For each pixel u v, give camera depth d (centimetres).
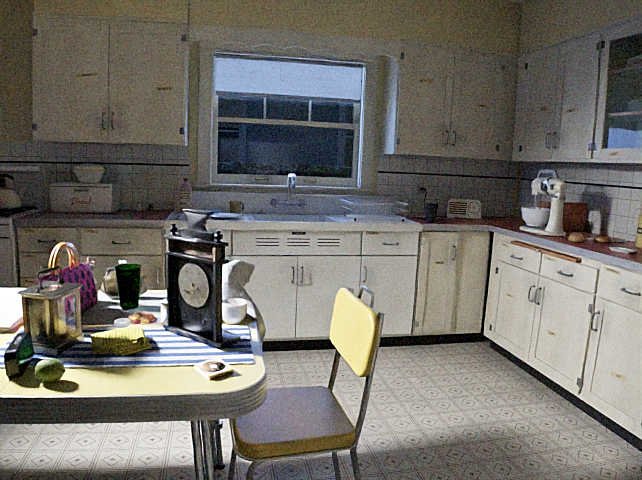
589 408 251.3
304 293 321.4
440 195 395.7
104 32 297.7
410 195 390.4
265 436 145.8
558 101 310.7
